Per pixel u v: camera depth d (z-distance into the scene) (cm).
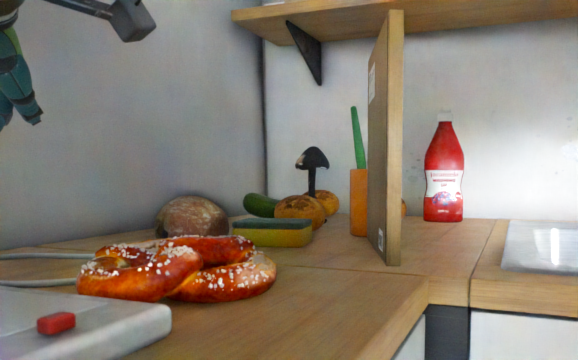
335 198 99.5
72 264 48.4
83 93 68.5
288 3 89.2
